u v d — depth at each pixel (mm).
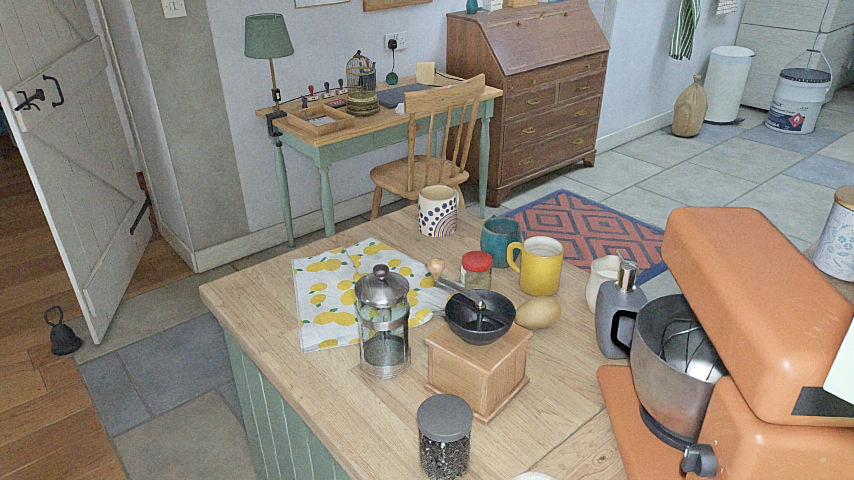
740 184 3706
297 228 3178
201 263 2892
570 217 3349
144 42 2373
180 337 2486
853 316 561
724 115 4597
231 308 1143
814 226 3232
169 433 2043
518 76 3162
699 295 669
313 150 2496
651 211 3410
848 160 3999
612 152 4193
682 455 792
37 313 2647
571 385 952
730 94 4514
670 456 791
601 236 3157
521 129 3350
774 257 652
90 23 2676
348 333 1071
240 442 2003
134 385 2251
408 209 1495
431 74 3085
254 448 1416
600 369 939
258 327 1091
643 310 830
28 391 2231
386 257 1295
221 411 2125
